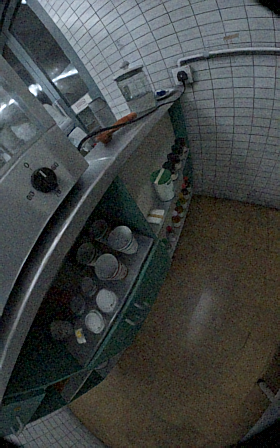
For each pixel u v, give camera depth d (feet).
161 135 1.730
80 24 0.648
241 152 1.759
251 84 0.755
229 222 2.646
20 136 4.722
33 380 0.441
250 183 2.146
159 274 1.916
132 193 1.414
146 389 1.327
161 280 2.150
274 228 1.939
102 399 1.327
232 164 2.094
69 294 1.555
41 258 0.483
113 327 1.148
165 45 0.837
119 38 0.876
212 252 2.523
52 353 0.887
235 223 2.552
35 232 0.486
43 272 0.464
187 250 2.839
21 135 4.604
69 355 0.989
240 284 1.867
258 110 0.987
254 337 1.146
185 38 0.646
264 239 1.990
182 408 0.789
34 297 0.431
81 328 1.178
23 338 0.366
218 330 1.600
